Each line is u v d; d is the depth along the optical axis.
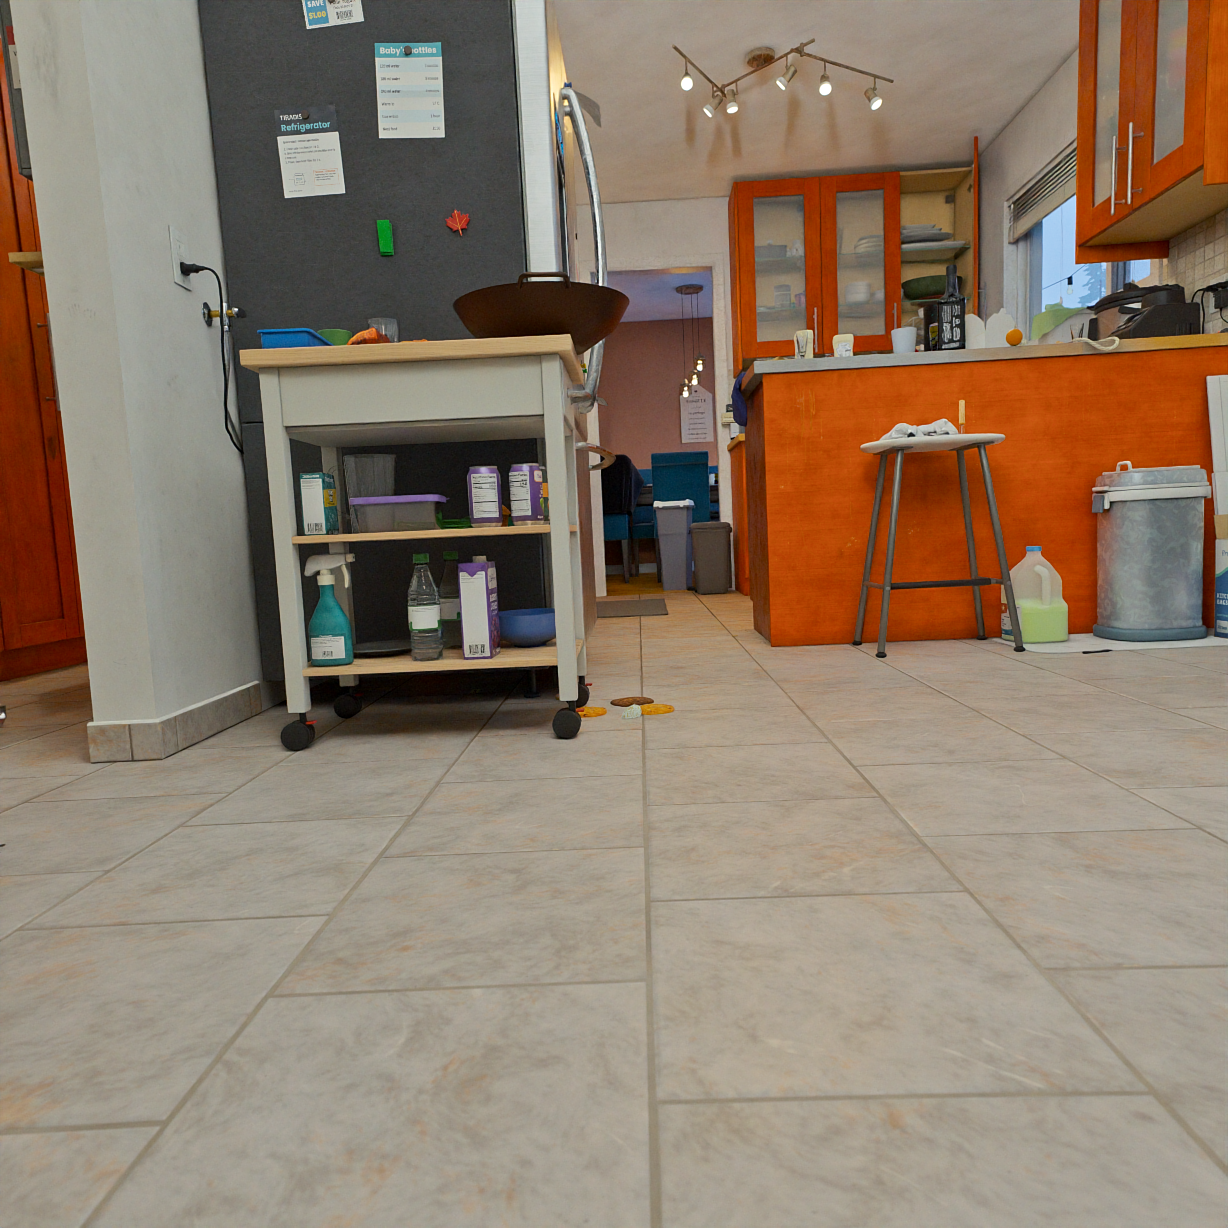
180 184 1.953
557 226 2.093
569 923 0.922
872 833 1.146
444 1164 0.580
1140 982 0.764
